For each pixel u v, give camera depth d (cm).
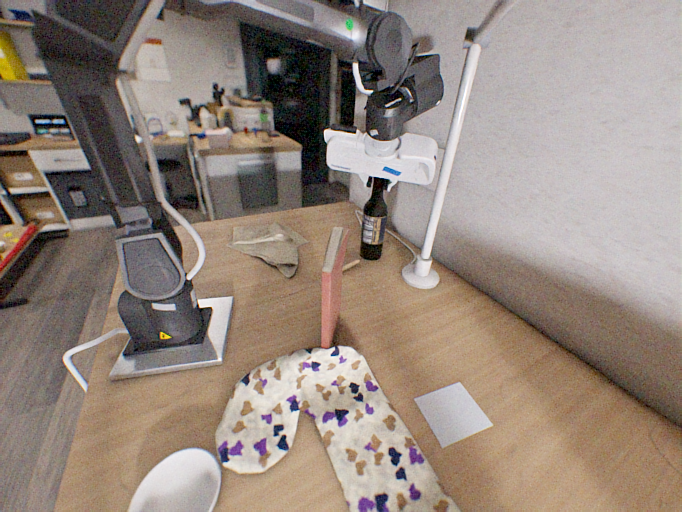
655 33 29.8
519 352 43.0
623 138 33.6
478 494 27.4
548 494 27.7
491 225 51.5
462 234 57.8
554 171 40.7
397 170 49.0
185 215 288.2
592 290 39.7
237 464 27.8
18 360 135.6
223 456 28.4
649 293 34.5
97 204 248.0
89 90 23.9
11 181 220.4
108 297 177.0
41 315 161.1
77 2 20.2
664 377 34.9
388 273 59.7
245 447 29.0
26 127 242.1
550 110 39.6
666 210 31.7
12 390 122.9
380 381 37.5
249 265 59.5
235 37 280.4
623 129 33.5
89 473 27.3
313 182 399.6
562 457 30.7
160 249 31.2
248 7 26.4
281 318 46.6
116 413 32.2
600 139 35.5
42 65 229.8
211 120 206.2
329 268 28.8
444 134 56.5
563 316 43.8
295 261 59.8
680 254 31.5
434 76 39.6
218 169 164.1
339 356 34.7
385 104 38.7
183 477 27.1
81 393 123.3
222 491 26.6
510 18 41.6
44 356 138.2
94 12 20.8
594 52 34.3
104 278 193.1
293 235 72.1
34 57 225.9
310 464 28.9
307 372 35.1
